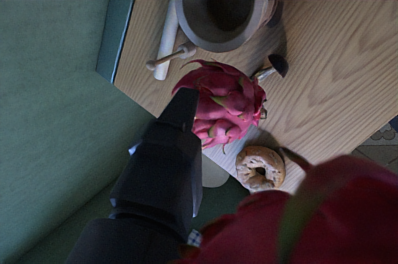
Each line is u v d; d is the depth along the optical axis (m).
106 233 0.159
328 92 0.338
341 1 0.286
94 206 0.992
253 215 0.061
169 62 0.427
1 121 0.396
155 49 0.427
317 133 0.371
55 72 0.427
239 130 0.272
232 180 1.404
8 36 0.321
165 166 0.193
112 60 0.481
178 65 0.422
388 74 0.298
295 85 0.353
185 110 0.228
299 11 0.309
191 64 0.410
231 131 0.264
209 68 0.270
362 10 0.282
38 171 0.572
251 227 0.055
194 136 0.203
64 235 0.881
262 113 0.283
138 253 0.151
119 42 0.454
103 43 0.472
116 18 0.433
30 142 0.486
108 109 0.665
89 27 0.426
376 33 0.286
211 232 0.079
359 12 0.284
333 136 0.362
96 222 0.170
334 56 0.315
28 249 0.802
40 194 0.645
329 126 0.358
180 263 0.076
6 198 0.534
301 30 0.318
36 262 0.798
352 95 0.326
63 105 0.500
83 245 0.160
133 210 0.181
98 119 0.654
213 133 0.262
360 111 0.331
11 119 0.411
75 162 0.697
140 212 0.179
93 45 0.463
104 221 0.167
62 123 0.534
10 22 0.312
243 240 0.058
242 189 1.390
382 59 0.294
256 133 0.416
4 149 0.440
